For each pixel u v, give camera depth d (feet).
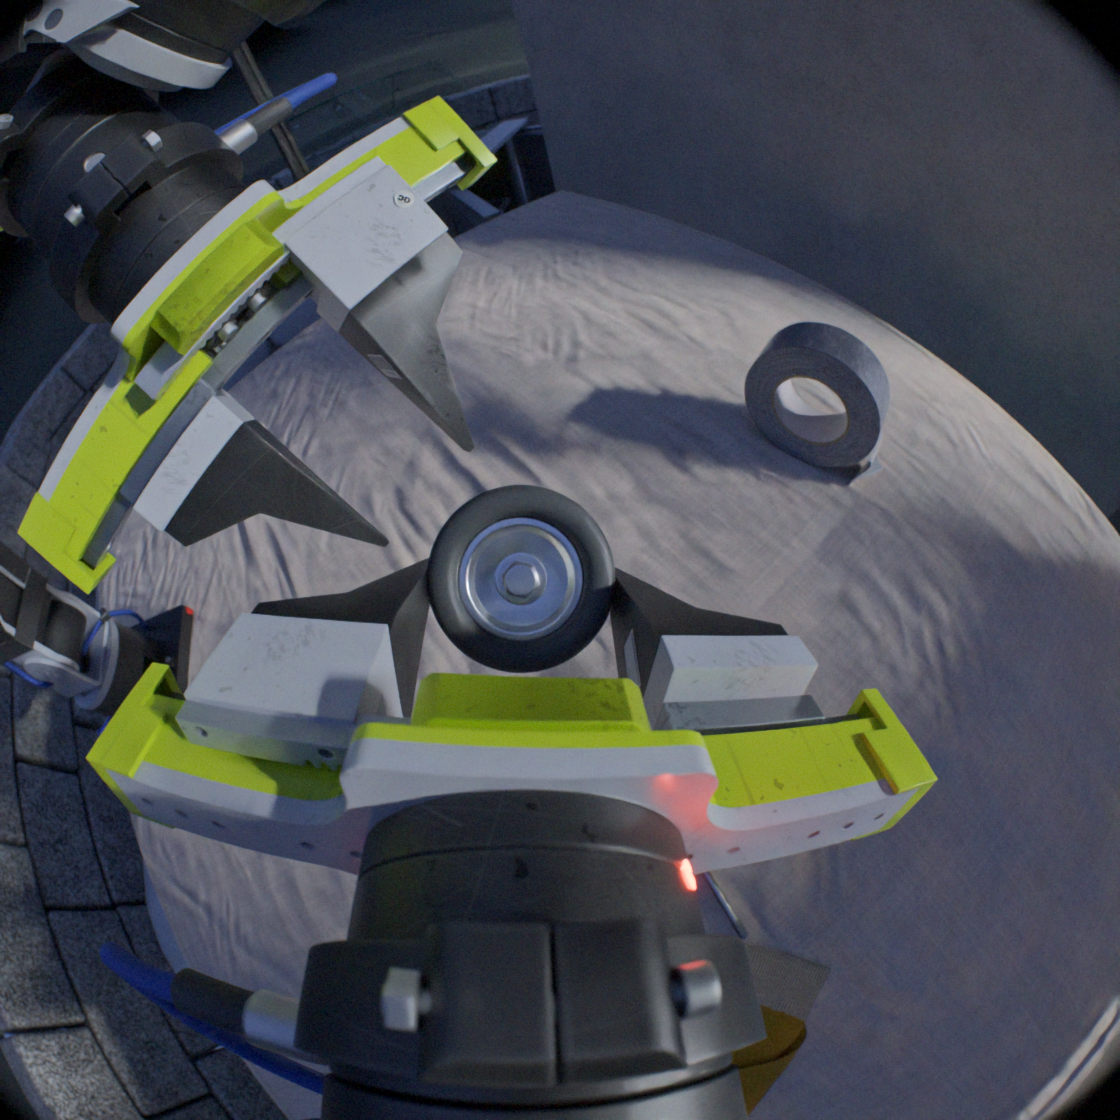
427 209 0.329
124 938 2.362
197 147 0.192
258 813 0.206
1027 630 0.756
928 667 0.807
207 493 0.330
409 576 0.433
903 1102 0.315
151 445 0.305
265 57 7.031
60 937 1.638
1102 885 0.365
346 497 1.330
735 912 0.700
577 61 1.664
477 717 0.200
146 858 0.930
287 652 0.275
